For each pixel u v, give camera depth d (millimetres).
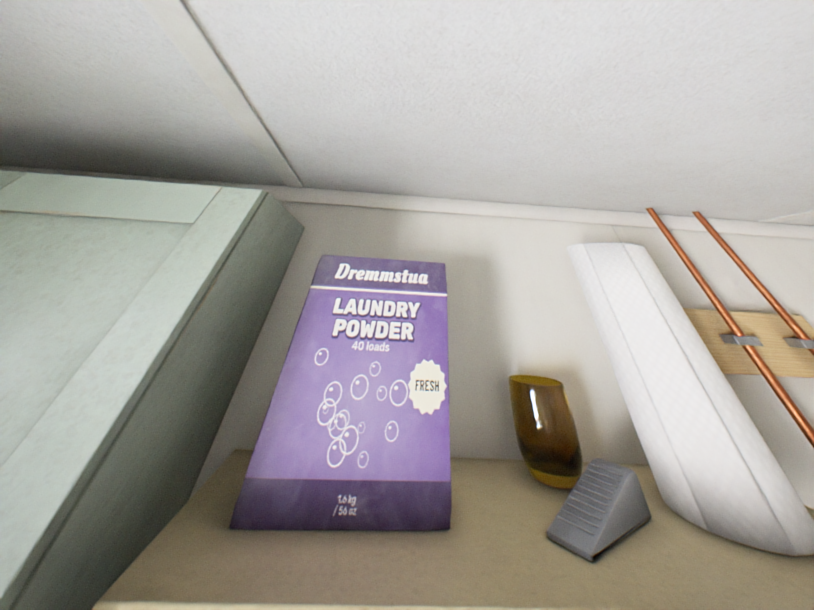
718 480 258
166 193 336
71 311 242
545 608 176
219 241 296
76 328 233
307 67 292
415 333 333
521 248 566
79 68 312
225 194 342
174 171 583
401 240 556
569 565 205
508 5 220
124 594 169
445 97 323
